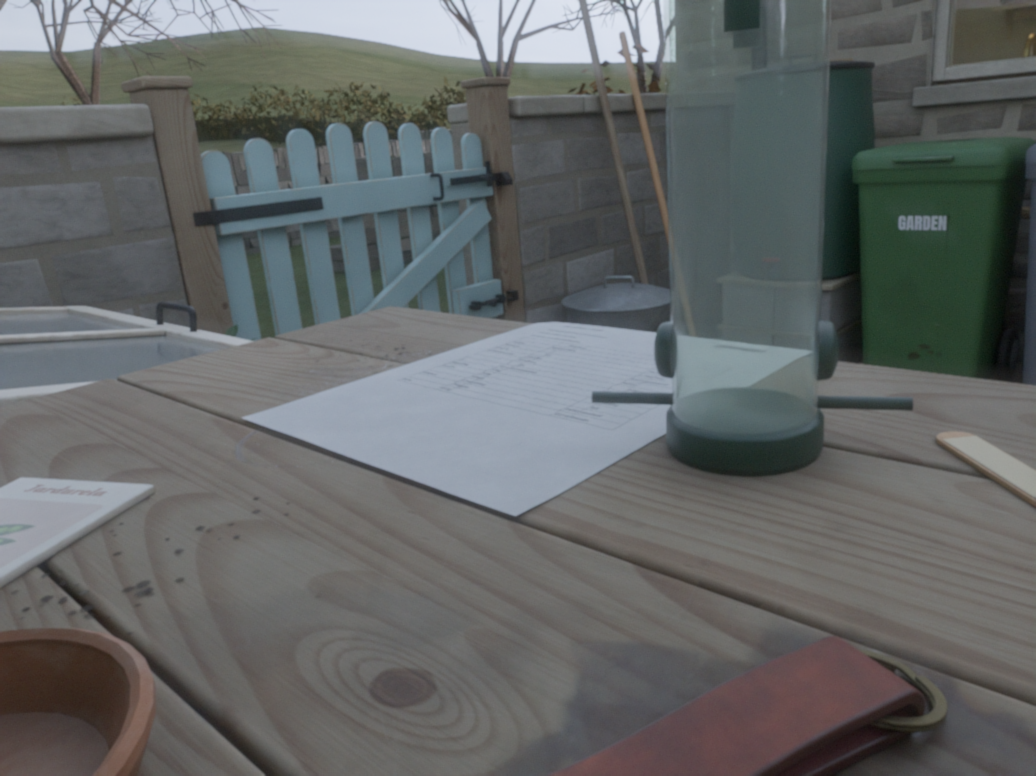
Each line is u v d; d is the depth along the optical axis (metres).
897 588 0.238
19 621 0.259
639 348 0.523
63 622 0.257
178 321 1.857
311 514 0.320
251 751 0.197
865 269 2.790
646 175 3.192
